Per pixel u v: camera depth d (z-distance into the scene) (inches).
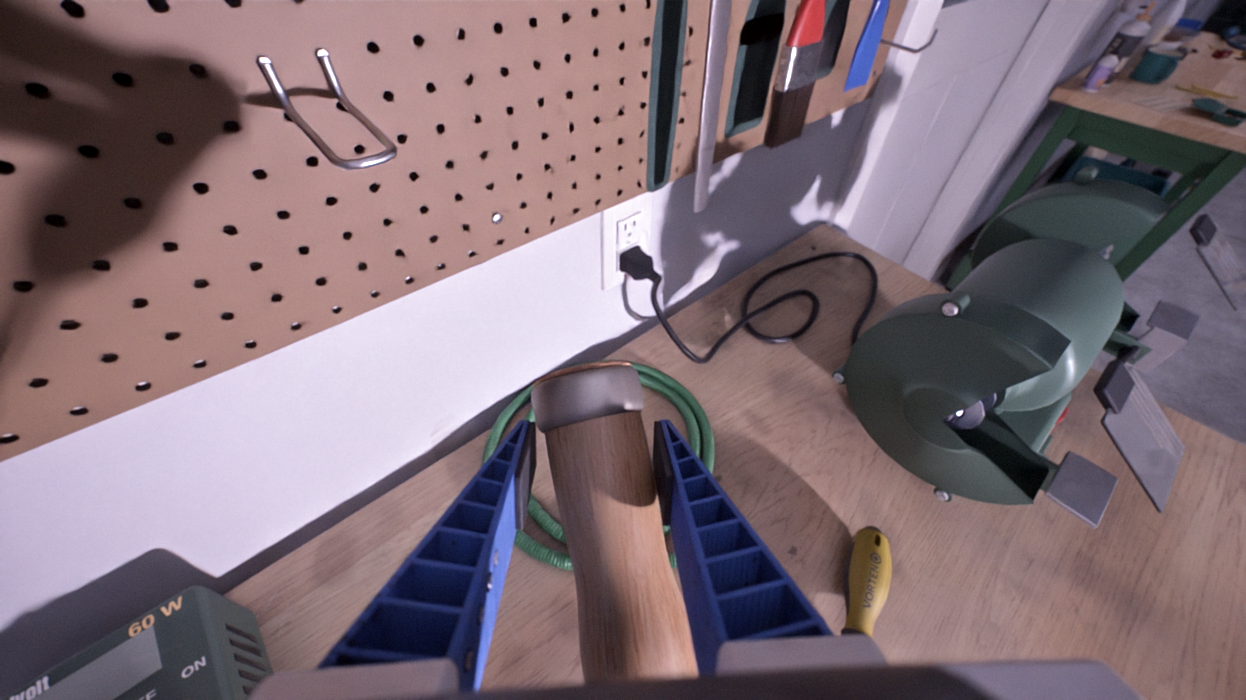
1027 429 19.78
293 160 10.80
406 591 3.80
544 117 14.45
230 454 14.79
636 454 5.76
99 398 10.96
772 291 29.19
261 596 16.62
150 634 13.24
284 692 2.74
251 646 14.71
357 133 11.34
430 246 14.27
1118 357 21.07
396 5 10.50
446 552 4.26
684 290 28.20
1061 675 2.43
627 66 15.45
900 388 16.82
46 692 12.37
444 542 4.23
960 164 68.94
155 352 11.14
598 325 24.25
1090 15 54.42
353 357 15.74
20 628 13.70
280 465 16.18
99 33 8.17
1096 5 53.81
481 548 4.17
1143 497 21.42
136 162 9.24
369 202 12.38
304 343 14.36
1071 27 55.66
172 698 12.41
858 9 22.46
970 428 16.23
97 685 12.50
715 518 4.91
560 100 14.49
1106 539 19.99
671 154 19.24
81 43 8.11
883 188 53.26
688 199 23.45
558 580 17.48
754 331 26.34
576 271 20.84
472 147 13.44
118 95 8.66
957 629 17.30
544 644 16.13
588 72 14.61
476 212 14.69
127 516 13.85
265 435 15.20
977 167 68.02
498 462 5.29
